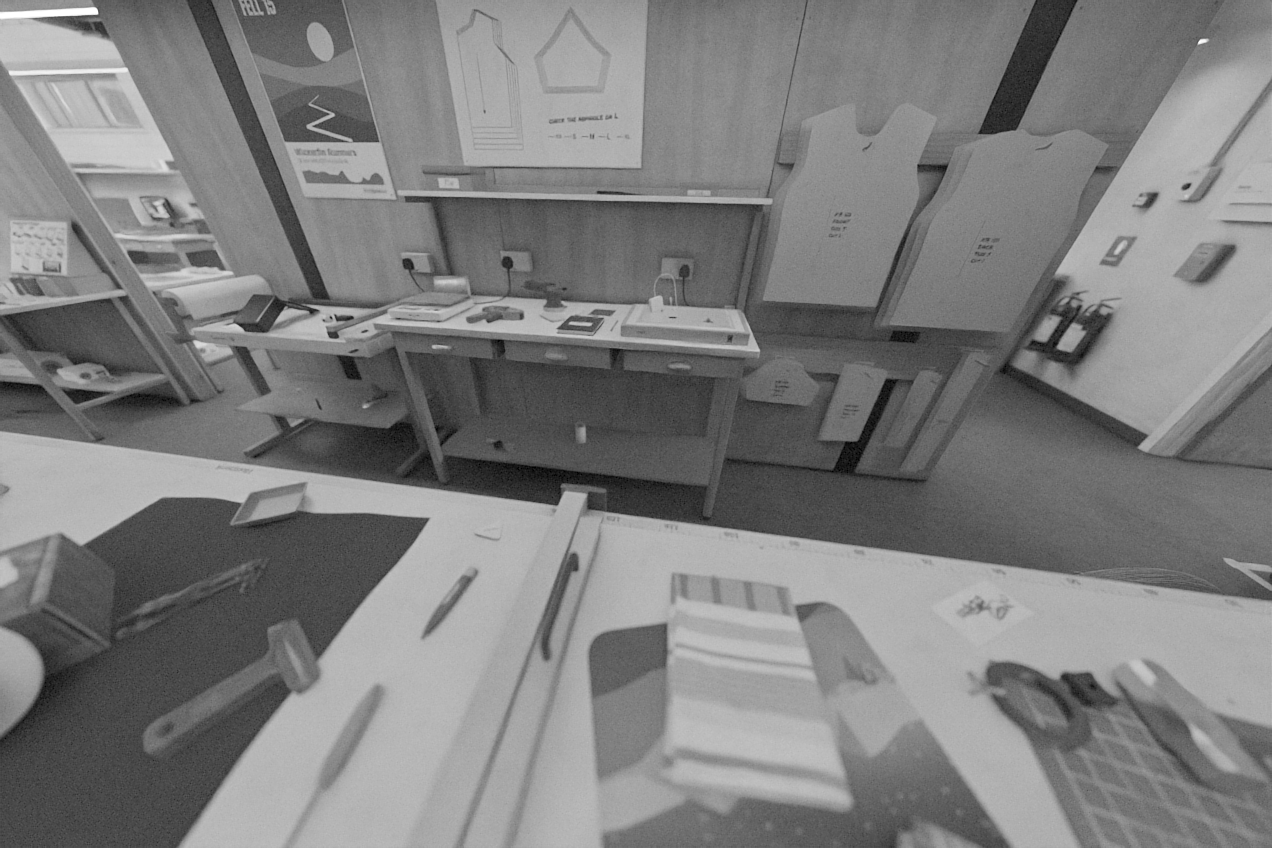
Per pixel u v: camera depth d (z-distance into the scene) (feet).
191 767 1.153
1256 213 6.766
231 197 6.323
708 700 1.281
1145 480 7.272
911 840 0.964
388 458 7.372
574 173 5.322
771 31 4.262
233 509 2.094
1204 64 7.905
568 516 1.922
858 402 6.189
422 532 1.982
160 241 13.577
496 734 1.135
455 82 4.969
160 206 14.772
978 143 4.293
